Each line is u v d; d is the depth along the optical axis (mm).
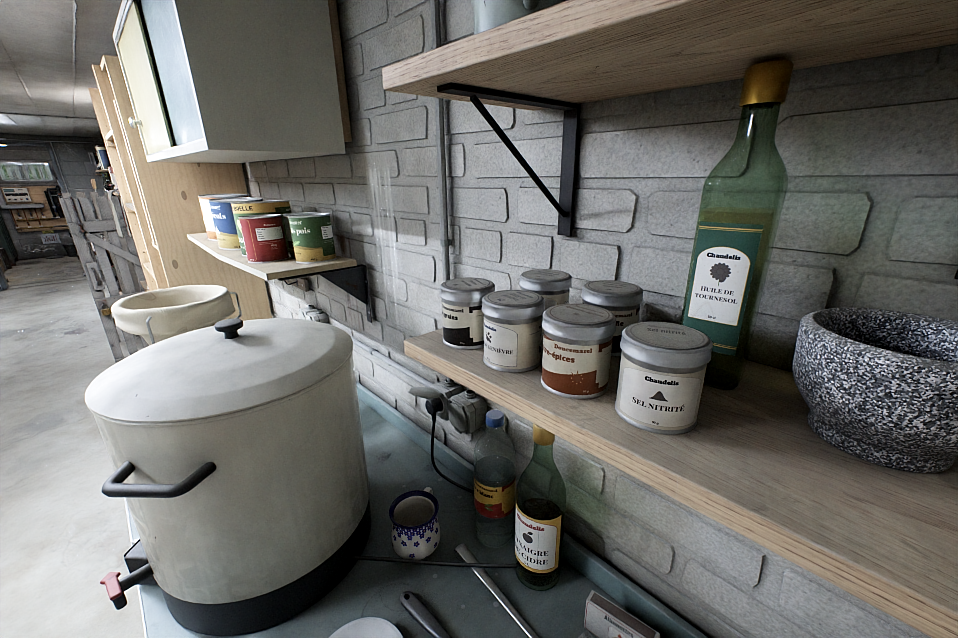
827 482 295
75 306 5366
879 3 240
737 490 288
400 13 794
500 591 707
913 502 277
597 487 709
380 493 946
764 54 338
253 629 661
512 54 324
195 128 932
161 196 1562
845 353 295
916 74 346
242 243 1197
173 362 609
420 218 909
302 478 627
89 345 4116
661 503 622
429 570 762
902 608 224
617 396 382
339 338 740
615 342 493
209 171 1643
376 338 1214
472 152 744
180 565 607
